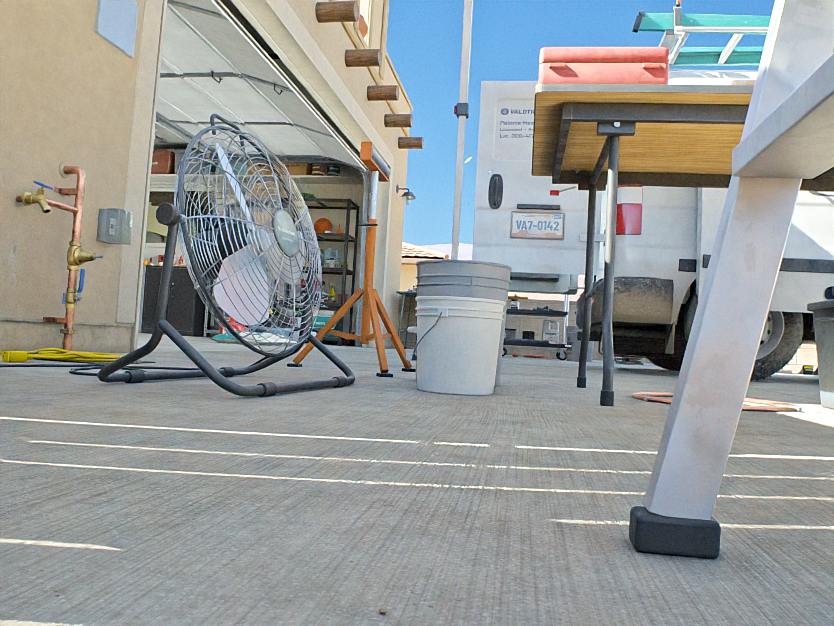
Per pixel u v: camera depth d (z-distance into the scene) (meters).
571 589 0.331
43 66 2.120
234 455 0.635
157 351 2.975
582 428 1.021
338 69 5.367
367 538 0.398
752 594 0.333
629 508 0.511
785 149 0.340
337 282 8.405
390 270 7.849
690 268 3.580
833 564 0.388
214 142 7.421
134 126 2.642
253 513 0.437
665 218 3.630
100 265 2.488
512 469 0.650
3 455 0.558
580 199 3.868
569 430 0.987
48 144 2.171
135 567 0.323
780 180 0.396
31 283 2.132
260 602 0.292
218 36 4.494
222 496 0.476
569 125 1.578
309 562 0.349
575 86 1.470
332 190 8.479
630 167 2.048
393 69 7.295
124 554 0.341
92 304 2.453
